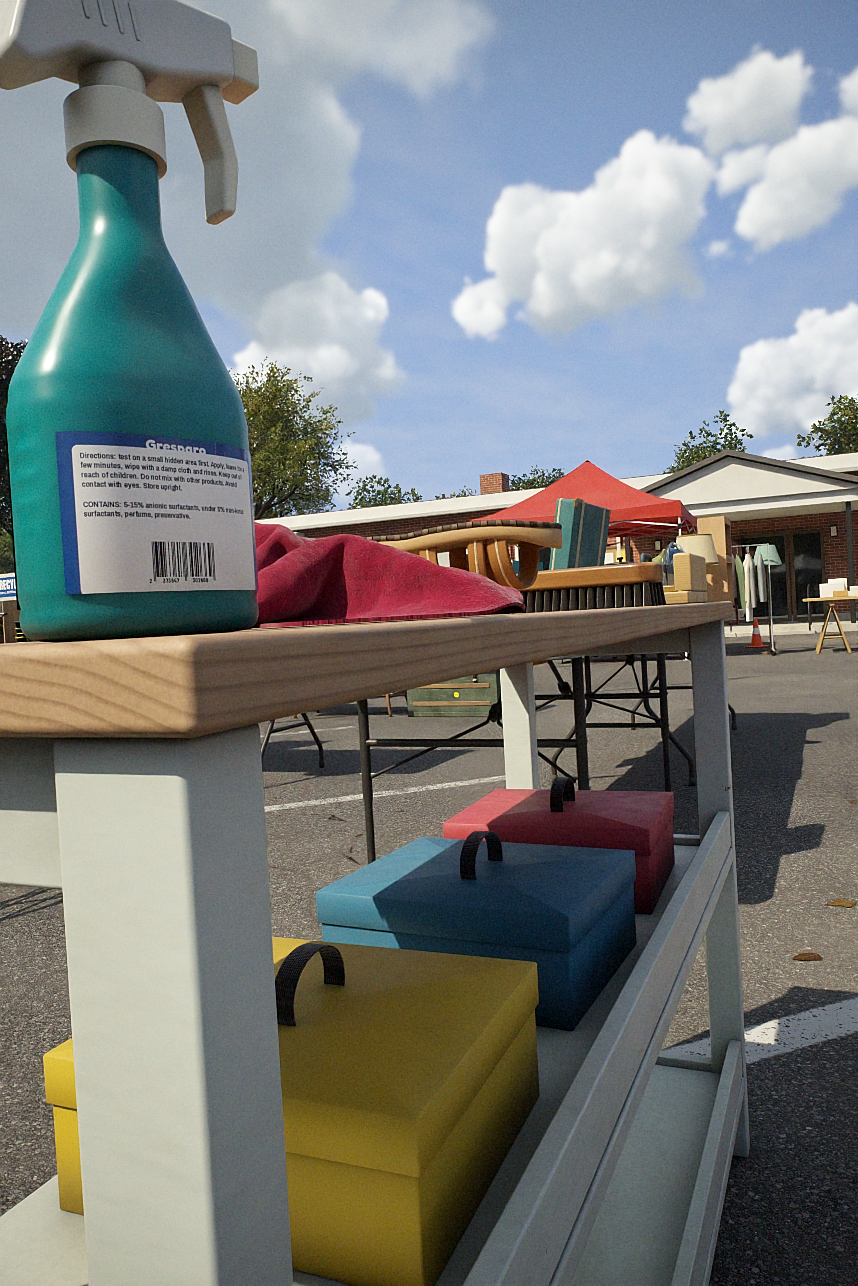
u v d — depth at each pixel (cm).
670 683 930.3
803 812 343.5
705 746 132.7
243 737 25.1
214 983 23.6
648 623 73.6
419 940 83.2
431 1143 48.4
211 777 23.8
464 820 114.5
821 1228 117.4
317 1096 49.7
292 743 627.7
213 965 23.5
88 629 28.7
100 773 24.0
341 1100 49.2
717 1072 134.0
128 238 30.5
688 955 92.6
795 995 186.4
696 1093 128.7
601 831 106.5
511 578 75.1
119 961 24.0
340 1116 48.6
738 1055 129.0
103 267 29.9
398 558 52.2
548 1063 72.0
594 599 91.9
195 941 23.1
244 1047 24.6
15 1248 53.6
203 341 32.1
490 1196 55.9
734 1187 126.6
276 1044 26.0
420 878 90.2
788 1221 119.0
